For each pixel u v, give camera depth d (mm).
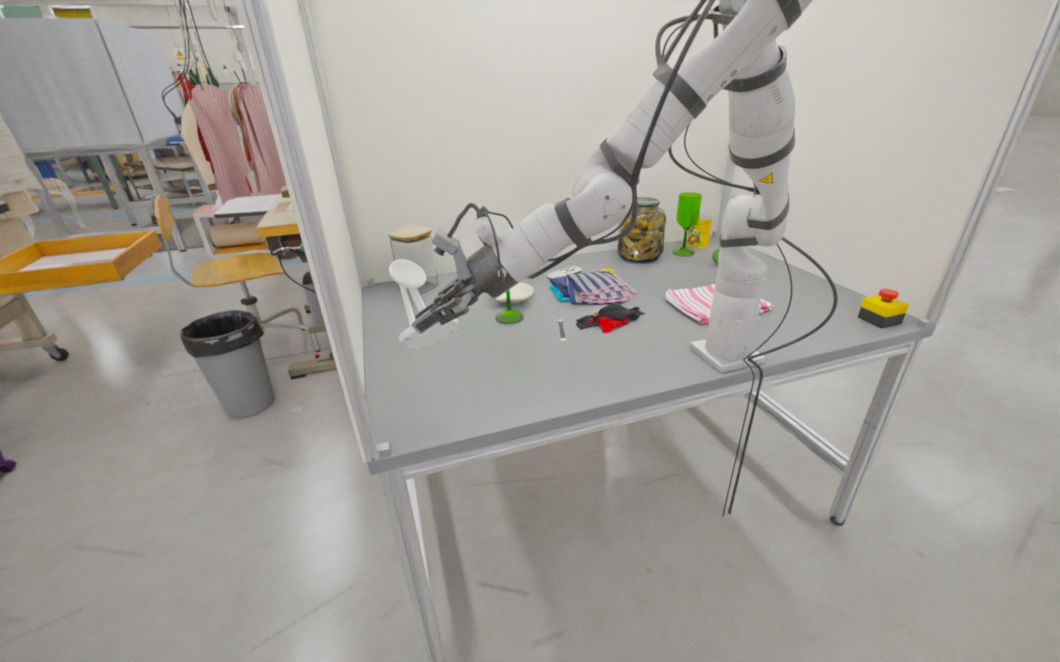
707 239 1692
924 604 1265
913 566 1362
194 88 2734
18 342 2385
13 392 2255
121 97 3501
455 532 1501
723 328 979
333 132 1244
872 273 1279
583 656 1172
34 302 3202
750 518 1521
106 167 4620
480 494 1635
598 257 1637
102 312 3033
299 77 856
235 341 1868
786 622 1232
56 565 1431
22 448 1901
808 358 1044
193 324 1943
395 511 865
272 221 1867
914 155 1128
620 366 1024
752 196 879
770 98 666
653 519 1526
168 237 2058
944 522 1490
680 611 1264
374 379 1003
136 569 1413
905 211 1170
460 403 922
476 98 1337
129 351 2577
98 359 2510
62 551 1474
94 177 7534
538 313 1262
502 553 1431
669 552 1420
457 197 1442
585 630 1227
